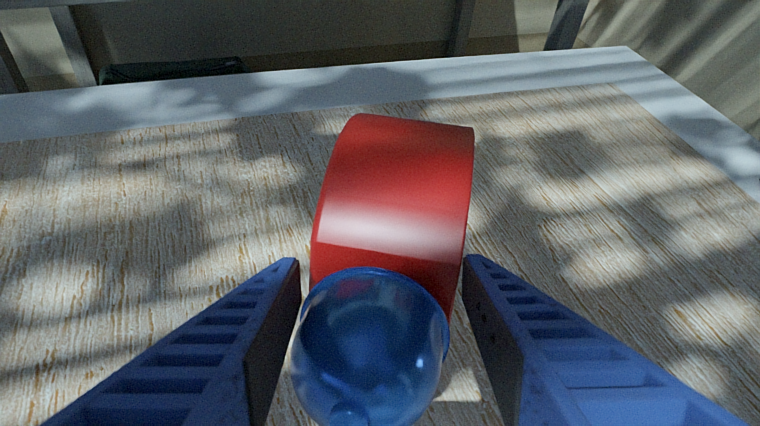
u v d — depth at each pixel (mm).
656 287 377
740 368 327
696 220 438
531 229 416
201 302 342
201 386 80
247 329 96
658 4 1270
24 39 1141
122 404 72
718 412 66
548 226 420
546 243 405
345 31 1384
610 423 71
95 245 374
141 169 444
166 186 429
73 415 69
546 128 536
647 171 489
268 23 1300
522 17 1531
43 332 316
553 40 1027
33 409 279
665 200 456
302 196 430
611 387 79
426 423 288
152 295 344
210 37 1278
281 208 417
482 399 302
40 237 376
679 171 492
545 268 385
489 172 471
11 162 441
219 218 404
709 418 66
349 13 1350
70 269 356
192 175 442
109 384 77
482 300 116
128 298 340
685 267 394
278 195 429
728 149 531
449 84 598
